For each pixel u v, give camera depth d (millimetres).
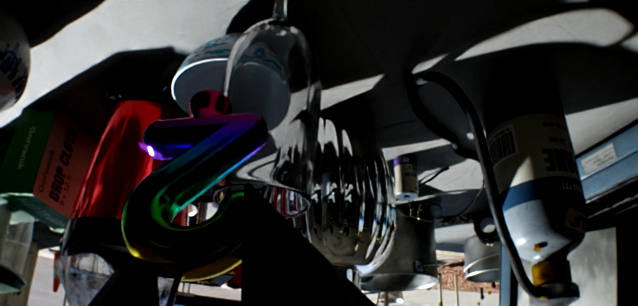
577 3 371
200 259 115
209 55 376
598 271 542
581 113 531
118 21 417
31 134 533
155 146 155
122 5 398
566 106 519
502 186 462
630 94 486
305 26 422
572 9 378
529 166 440
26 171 506
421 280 894
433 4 390
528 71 465
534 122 458
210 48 384
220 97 171
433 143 613
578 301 559
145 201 129
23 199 510
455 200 795
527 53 439
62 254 431
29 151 520
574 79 471
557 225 407
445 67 468
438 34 424
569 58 440
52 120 539
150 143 155
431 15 402
